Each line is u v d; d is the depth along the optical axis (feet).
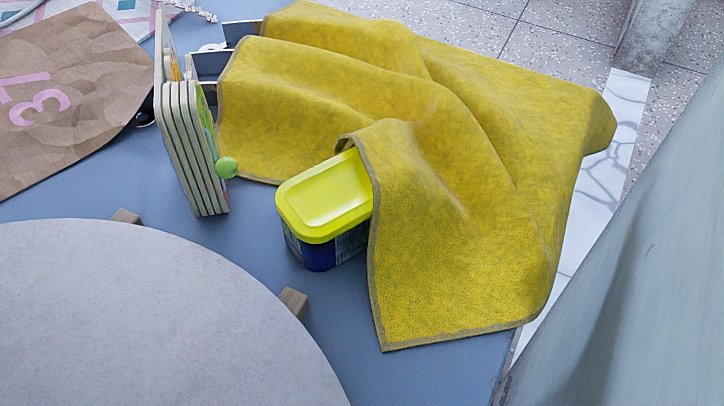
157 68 1.129
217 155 1.291
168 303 1.121
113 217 1.278
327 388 1.023
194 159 1.171
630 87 5.348
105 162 1.455
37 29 1.759
